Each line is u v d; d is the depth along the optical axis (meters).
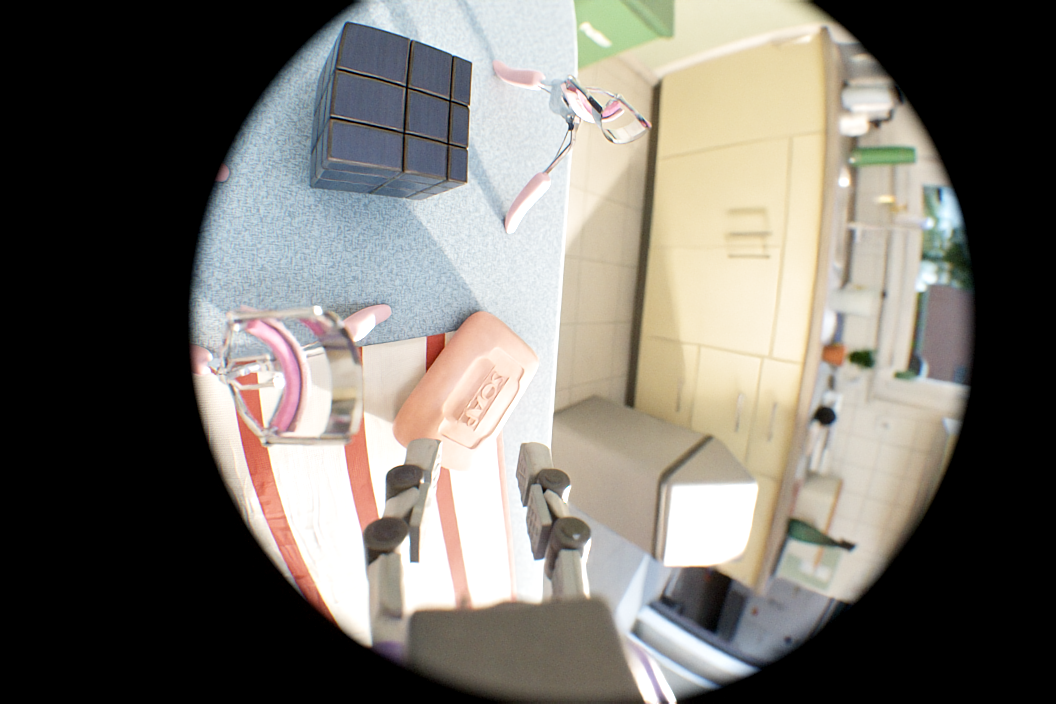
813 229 1.218
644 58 1.517
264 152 0.131
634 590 2.378
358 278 0.171
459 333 0.199
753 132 1.352
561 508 0.115
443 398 0.184
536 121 0.237
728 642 3.423
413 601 0.209
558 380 1.523
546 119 0.243
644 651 0.060
